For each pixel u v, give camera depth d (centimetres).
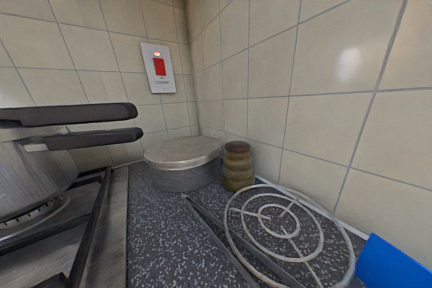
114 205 27.1
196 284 15.1
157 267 16.9
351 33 15.1
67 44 32.4
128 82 40.9
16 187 19.6
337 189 20.1
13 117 18.5
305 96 20.6
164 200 28.4
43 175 22.2
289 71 21.6
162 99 47.5
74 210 26.4
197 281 15.3
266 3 22.0
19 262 17.9
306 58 19.3
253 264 16.5
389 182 15.5
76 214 25.4
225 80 35.5
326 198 21.7
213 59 37.6
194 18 40.5
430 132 12.6
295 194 26.3
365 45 14.5
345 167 18.6
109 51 36.8
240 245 18.7
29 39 29.3
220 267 16.4
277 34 21.8
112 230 21.6
